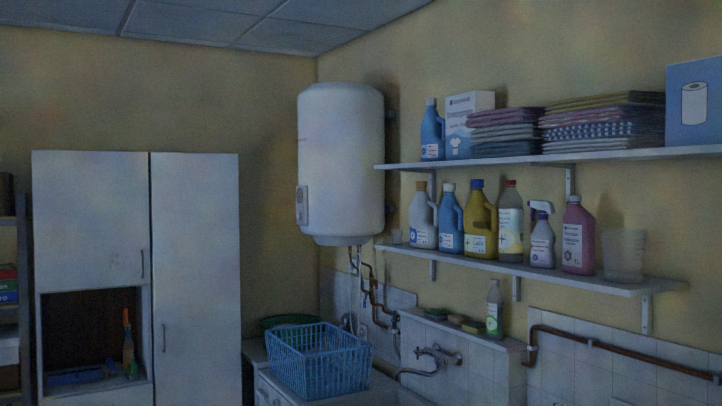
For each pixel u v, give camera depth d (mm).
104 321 3191
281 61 3666
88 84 3149
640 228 1737
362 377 2959
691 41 1587
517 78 2176
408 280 2875
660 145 1571
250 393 3562
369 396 2645
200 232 2983
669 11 1640
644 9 1709
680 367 1598
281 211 3696
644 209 1724
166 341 2919
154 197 2871
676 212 1636
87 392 2772
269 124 3641
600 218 1863
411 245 2505
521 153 1833
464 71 2451
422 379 2605
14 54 2982
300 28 3059
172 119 3363
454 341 2390
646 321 1700
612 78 1811
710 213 1552
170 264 2917
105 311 3192
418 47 2749
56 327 3080
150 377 2907
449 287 2580
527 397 2156
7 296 2656
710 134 1320
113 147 3218
